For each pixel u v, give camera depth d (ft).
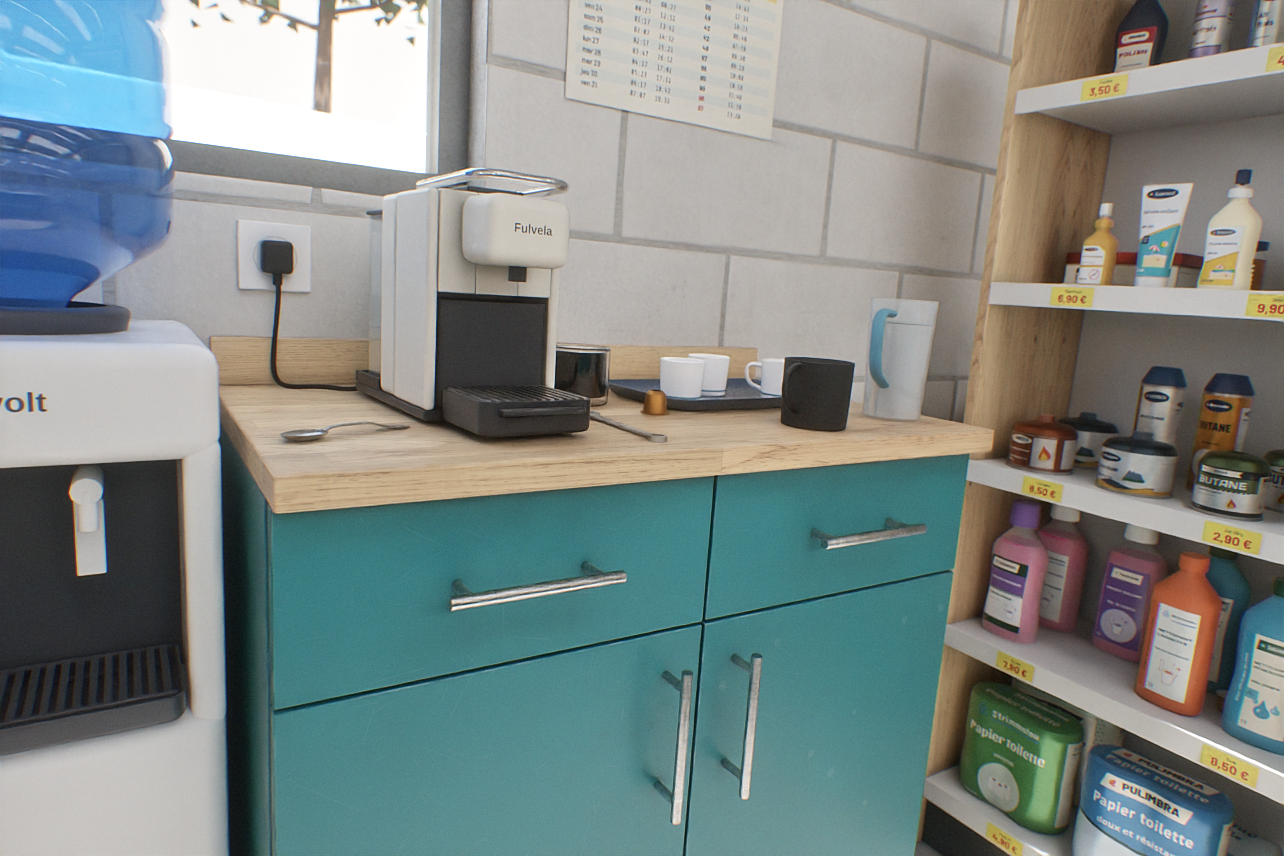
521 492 2.404
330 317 3.490
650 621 2.760
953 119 5.391
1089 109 4.470
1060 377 5.216
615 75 4.002
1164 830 4.075
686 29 4.171
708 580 2.874
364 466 2.074
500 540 2.395
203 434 2.253
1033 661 4.583
